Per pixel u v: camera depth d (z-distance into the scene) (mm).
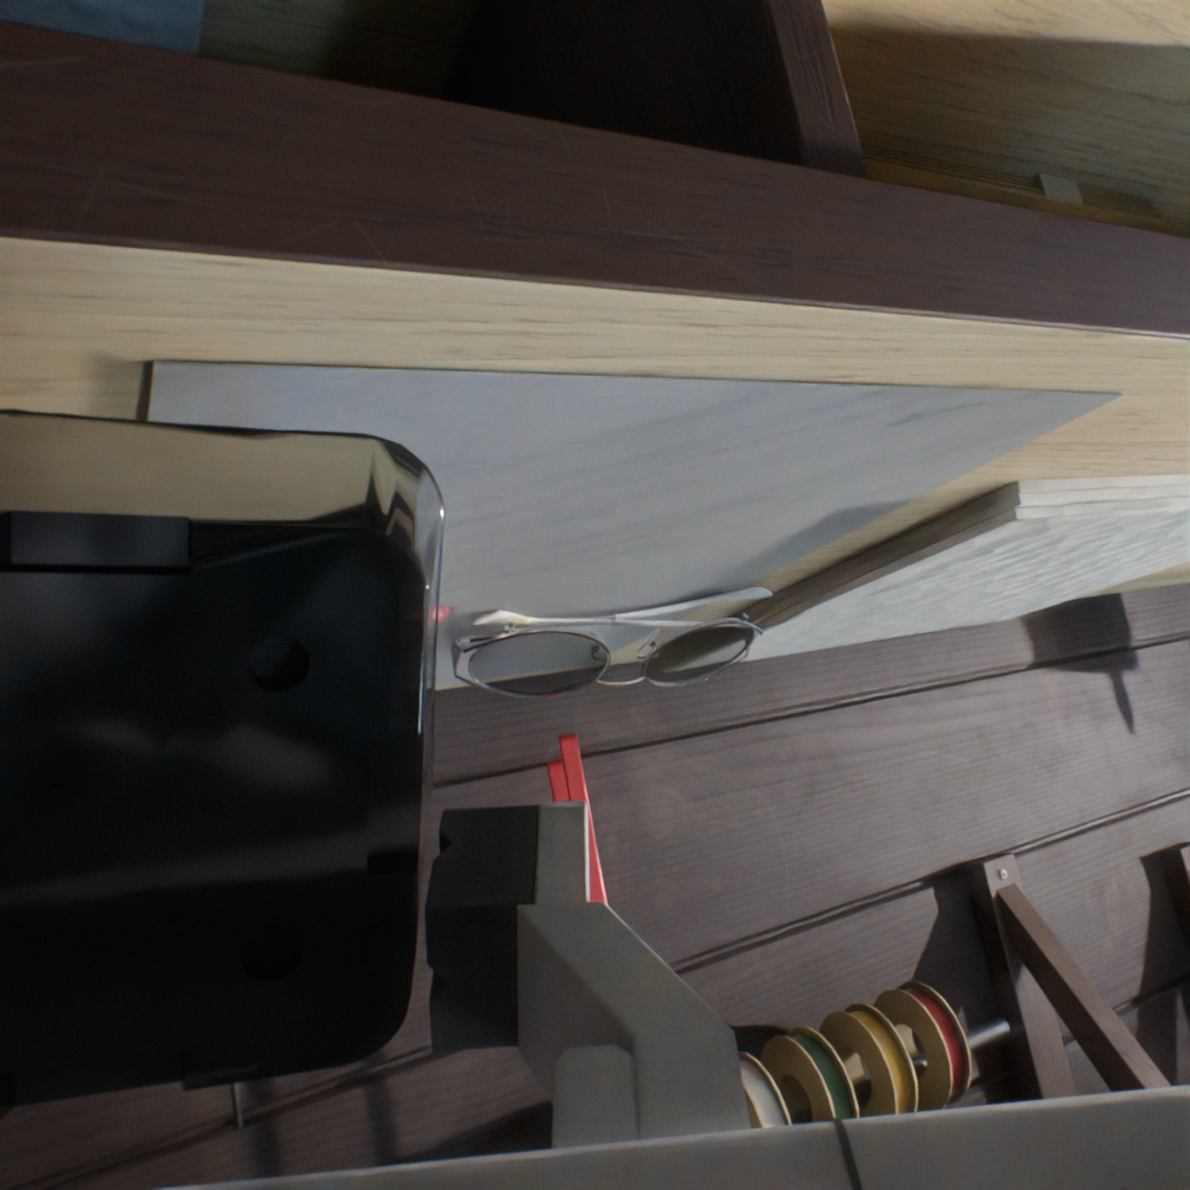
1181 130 491
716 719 666
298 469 101
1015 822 780
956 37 387
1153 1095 70
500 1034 98
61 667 73
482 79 362
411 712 83
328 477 98
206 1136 464
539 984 91
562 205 163
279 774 80
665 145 179
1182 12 403
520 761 591
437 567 114
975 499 389
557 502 269
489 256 153
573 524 294
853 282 195
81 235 124
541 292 161
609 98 285
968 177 470
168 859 78
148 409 170
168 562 77
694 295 174
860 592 466
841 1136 65
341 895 83
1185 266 263
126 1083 81
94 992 77
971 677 805
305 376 169
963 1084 586
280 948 84
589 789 606
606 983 84
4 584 71
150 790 77
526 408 203
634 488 272
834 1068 543
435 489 128
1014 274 223
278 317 151
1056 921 773
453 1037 97
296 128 142
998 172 489
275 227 137
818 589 474
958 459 319
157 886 78
